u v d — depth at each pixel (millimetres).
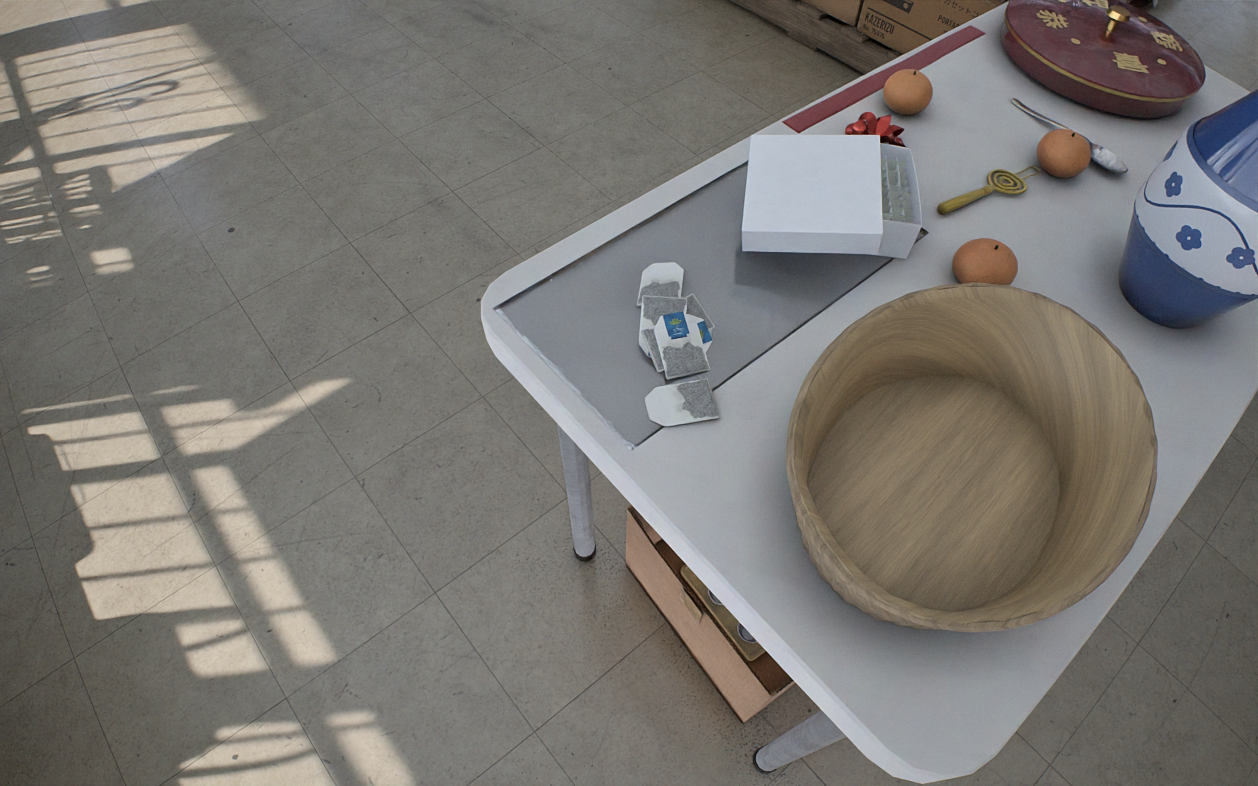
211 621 1234
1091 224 801
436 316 1641
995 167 856
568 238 778
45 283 1708
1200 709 1136
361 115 2086
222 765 1096
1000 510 587
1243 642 1200
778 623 542
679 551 607
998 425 635
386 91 2156
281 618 1241
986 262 701
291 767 1100
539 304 723
